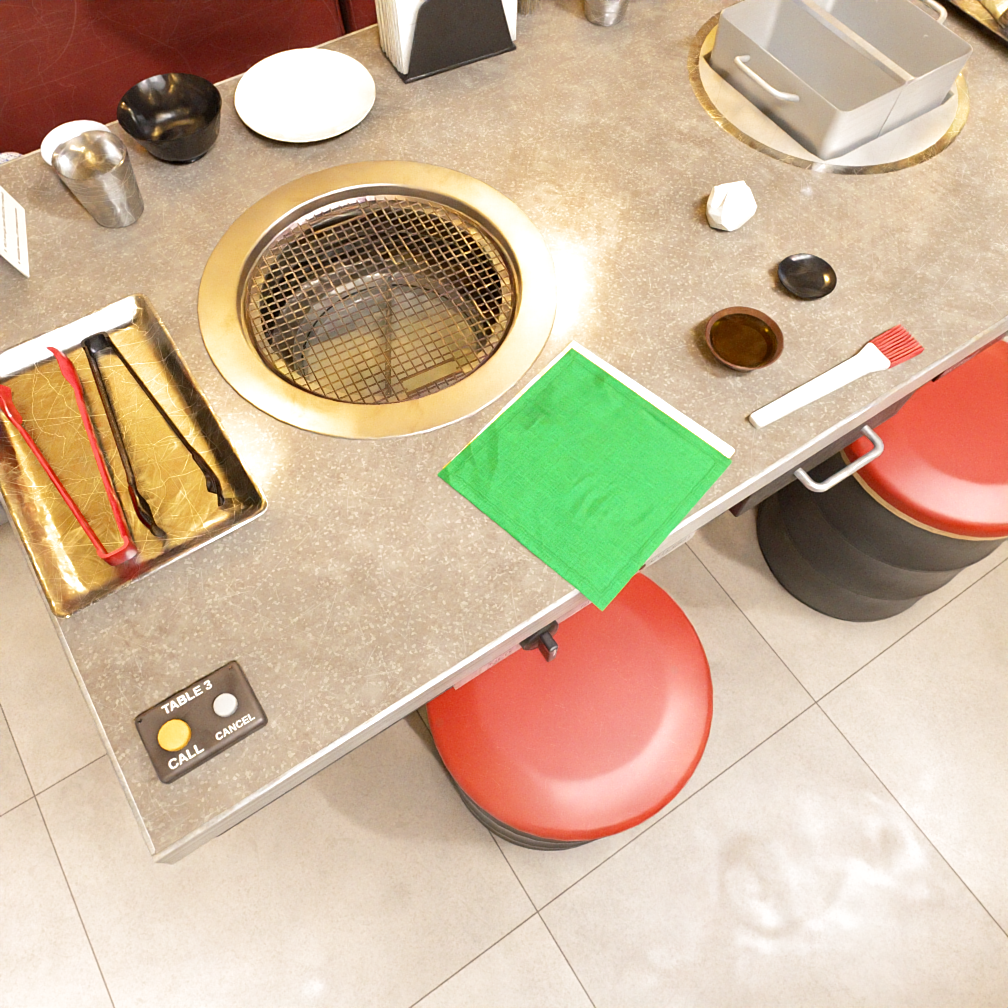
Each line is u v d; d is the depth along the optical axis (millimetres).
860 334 832
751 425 779
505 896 1252
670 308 842
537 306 836
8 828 1281
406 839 1286
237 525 696
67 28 1186
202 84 912
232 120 959
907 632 1459
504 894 1253
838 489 1214
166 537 708
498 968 1208
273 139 946
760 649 1439
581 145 952
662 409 783
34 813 1292
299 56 991
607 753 917
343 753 664
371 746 1350
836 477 841
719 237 889
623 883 1263
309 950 1213
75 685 1386
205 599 688
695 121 975
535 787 902
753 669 1423
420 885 1256
